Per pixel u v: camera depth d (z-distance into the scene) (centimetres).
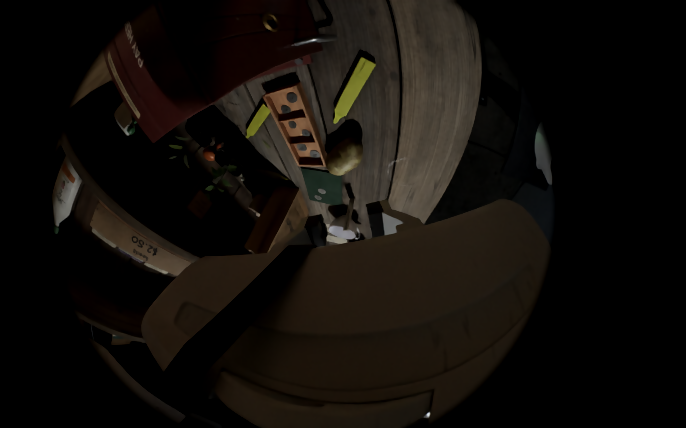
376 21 9.0
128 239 17.8
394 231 7.9
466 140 16.0
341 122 26.6
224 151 34.7
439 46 7.3
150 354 20.2
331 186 43.4
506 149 41.6
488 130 47.4
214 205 55.8
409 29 7.7
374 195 39.9
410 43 9.6
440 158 22.1
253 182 59.8
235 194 64.8
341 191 43.6
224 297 5.4
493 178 67.7
